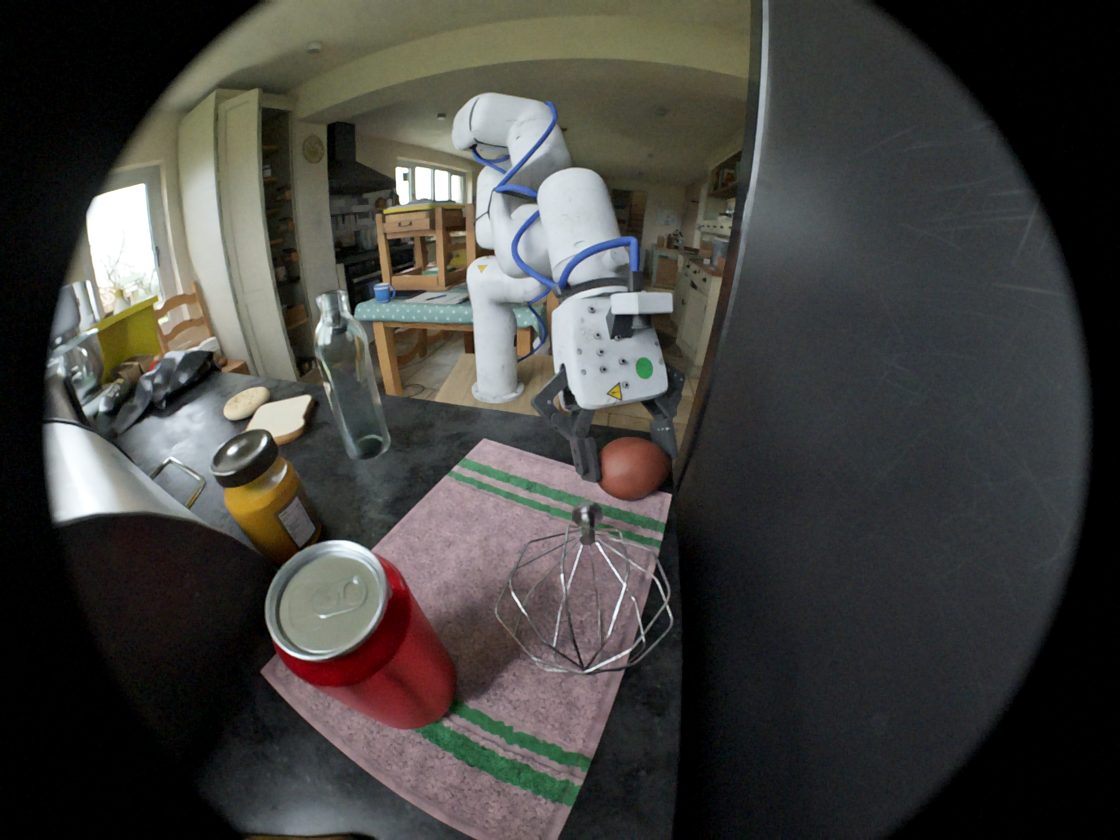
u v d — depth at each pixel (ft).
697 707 0.746
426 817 0.340
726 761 0.489
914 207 0.266
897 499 0.316
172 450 1.037
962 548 0.196
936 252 0.245
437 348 9.906
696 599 1.037
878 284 0.374
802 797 0.249
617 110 7.545
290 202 5.563
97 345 1.104
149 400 1.388
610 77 4.398
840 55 0.298
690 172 15.689
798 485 0.584
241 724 0.366
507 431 1.375
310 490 1.000
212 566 0.466
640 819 0.367
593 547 0.916
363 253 8.614
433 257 12.205
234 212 3.952
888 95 0.234
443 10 2.781
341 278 7.809
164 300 4.251
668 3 2.573
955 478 0.226
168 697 0.262
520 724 0.521
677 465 1.759
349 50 3.296
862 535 0.372
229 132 3.009
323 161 5.816
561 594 0.789
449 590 0.769
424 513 0.969
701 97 5.611
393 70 3.941
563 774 0.440
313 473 1.071
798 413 0.623
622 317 0.920
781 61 0.529
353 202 9.239
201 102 2.352
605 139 11.157
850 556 0.387
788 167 0.636
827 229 0.505
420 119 7.925
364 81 4.048
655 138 10.088
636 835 0.339
